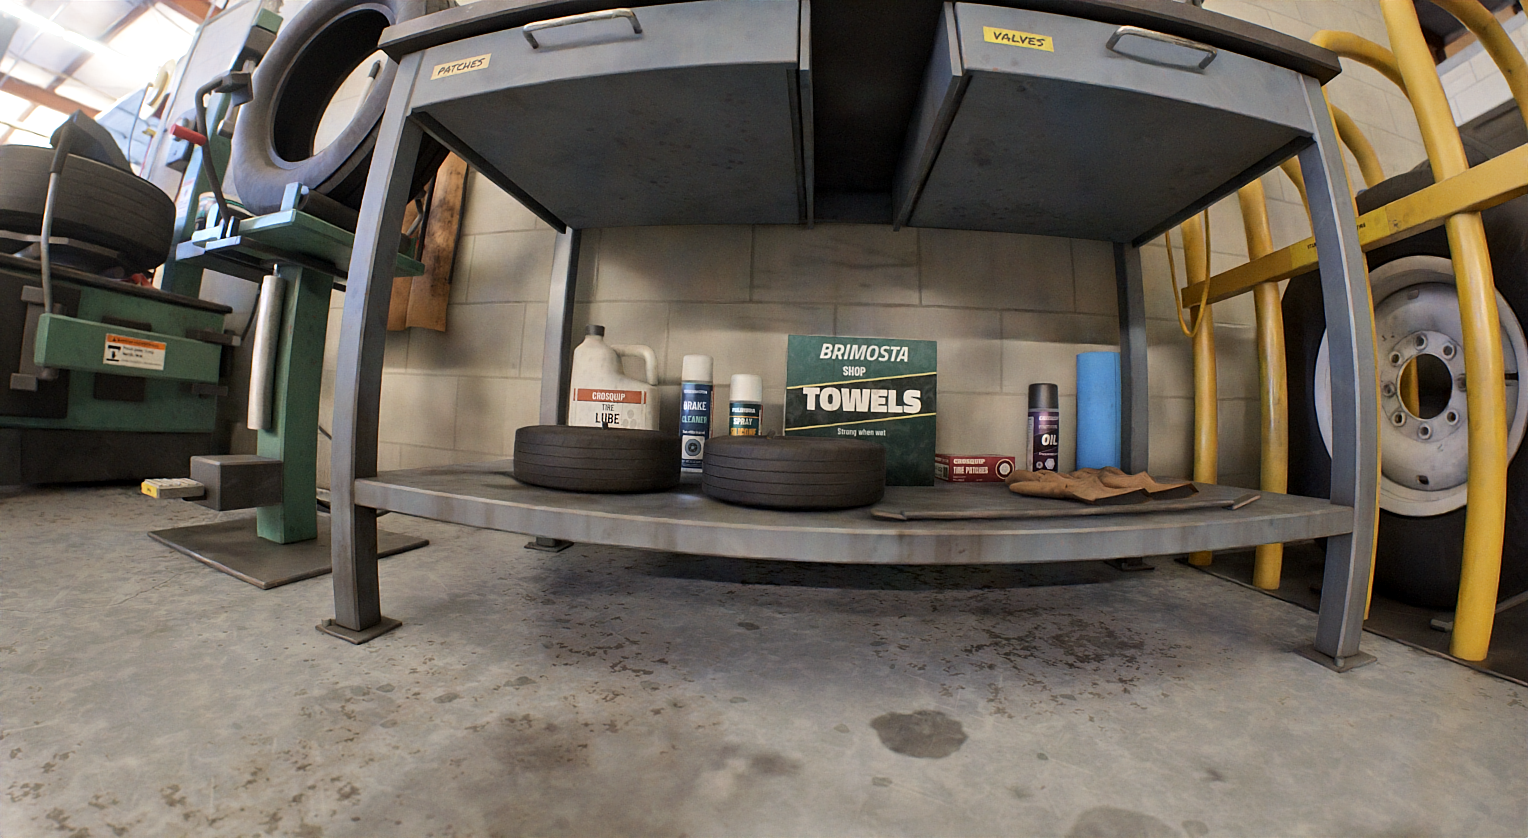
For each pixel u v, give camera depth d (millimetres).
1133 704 466
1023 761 398
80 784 144
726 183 903
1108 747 396
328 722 354
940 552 498
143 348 894
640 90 619
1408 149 1096
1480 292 347
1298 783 264
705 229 1269
